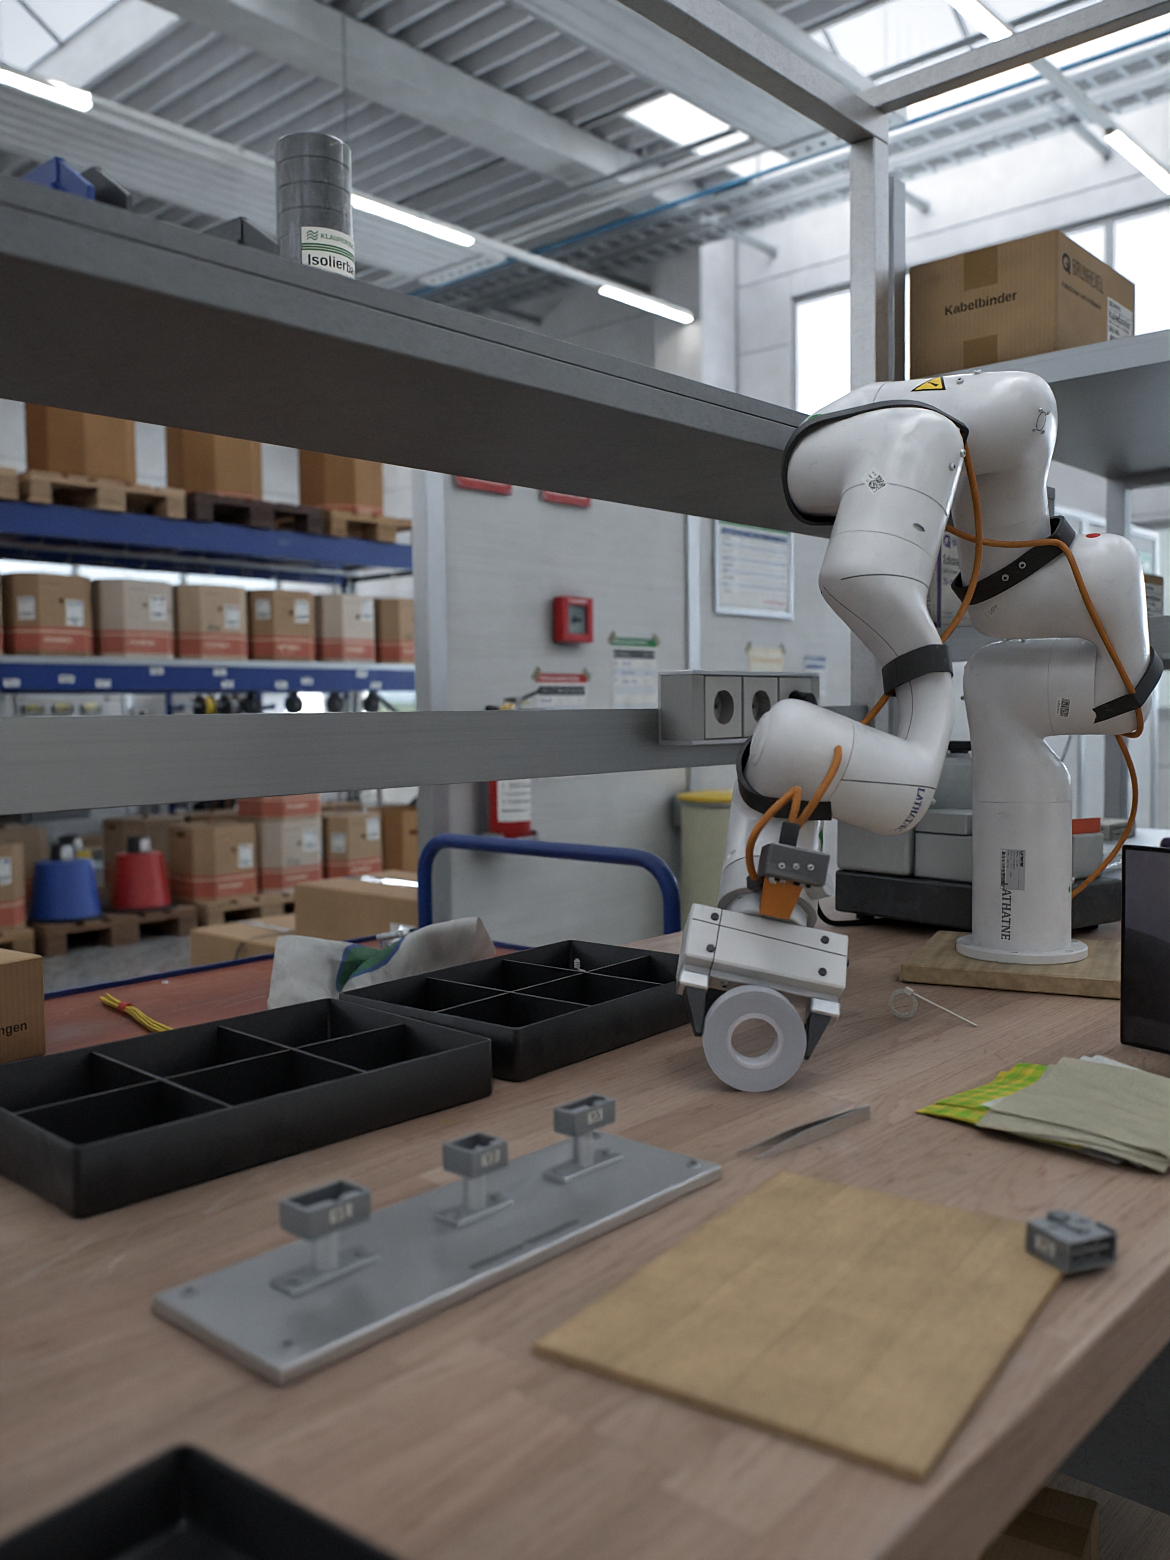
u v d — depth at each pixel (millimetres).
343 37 8562
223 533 6779
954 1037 1039
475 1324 564
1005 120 10198
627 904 3855
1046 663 1223
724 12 1493
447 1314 574
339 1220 588
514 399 947
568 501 3598
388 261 11004
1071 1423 527
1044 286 1738
